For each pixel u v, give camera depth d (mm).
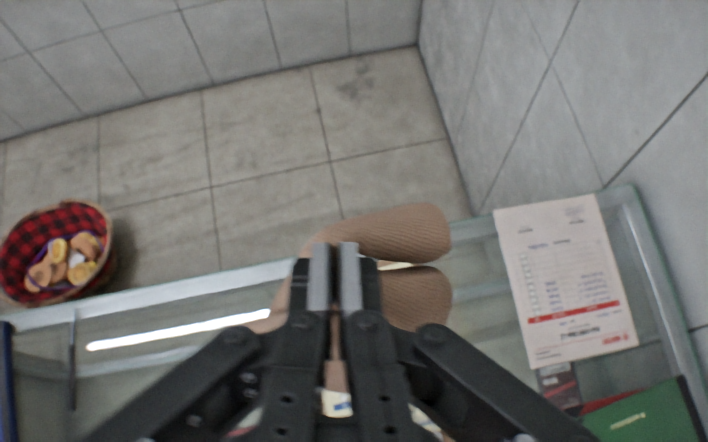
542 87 947
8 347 650
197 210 1698
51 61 1541
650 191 674
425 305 243
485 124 1333
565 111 878
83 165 1782
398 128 1765
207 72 1788
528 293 652
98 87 1716
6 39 1402
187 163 1760
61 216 1567
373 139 1755
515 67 1051
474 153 1488
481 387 128
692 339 629
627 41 646
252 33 1657
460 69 1436
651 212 681
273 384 123
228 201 1703
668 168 622
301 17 1636
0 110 1682
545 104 952
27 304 1424
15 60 1490
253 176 1730
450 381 134
